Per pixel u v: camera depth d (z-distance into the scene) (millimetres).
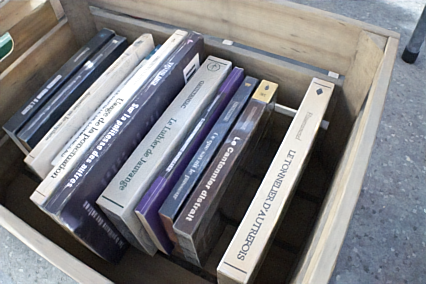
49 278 344
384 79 213
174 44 323
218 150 301
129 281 332
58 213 227
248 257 214
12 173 406
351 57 273
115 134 262
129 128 272
